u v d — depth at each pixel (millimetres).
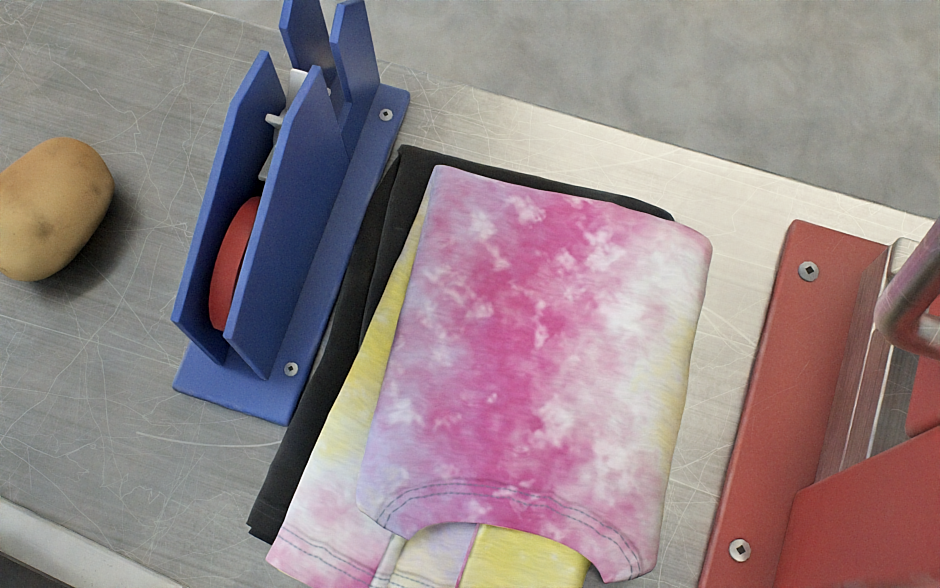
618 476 580
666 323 596
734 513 587
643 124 1540
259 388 610
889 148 1528
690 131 1537
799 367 609
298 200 566
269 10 1595
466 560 576
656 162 658
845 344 613
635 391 586
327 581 579
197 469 607
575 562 580
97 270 640
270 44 682
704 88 1555
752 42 1576
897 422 512
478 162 658
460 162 642
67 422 615
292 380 611
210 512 600
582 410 584
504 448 582
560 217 618
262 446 611
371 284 622
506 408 585
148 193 654
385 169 658
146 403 618
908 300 383
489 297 600
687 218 648
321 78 543
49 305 635
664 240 607
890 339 406
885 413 513
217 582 590
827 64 1565
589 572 590
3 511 587
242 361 614
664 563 591
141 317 632
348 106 614
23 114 669
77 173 611
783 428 600
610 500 578
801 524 552
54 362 625
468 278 601
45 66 678
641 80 1559
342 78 589
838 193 652
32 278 611
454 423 585
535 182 641
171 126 666
